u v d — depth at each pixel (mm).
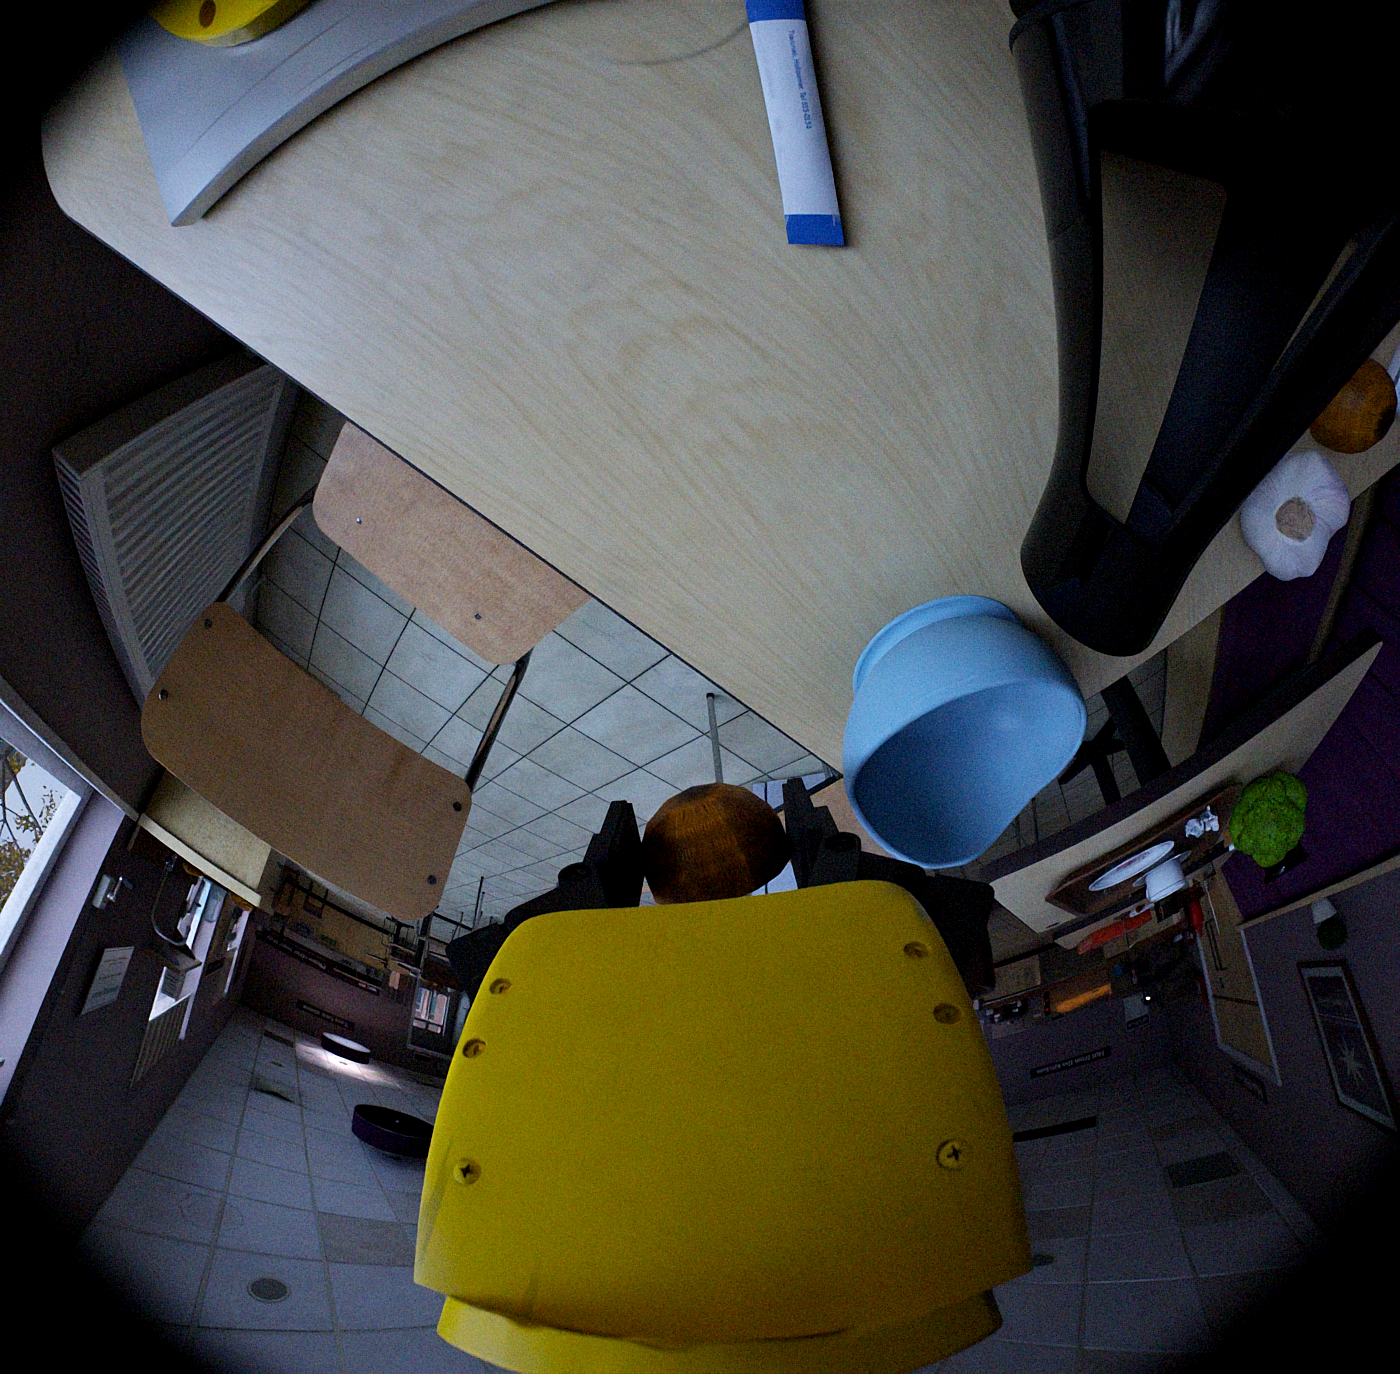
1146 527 129
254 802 346
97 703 410
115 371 184
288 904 4415
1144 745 597
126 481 270
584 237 102
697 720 1465
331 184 66
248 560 389
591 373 139
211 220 54
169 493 389
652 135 75
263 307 94
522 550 535
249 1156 948
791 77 54
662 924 97
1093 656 212
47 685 249
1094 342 71
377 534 513
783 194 87
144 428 259
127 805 572
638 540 189
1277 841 266
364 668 1397
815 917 92
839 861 123
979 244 89
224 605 353
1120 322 90
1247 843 317
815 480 165
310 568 1088
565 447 160
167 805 775
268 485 854
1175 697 1036
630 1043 62
